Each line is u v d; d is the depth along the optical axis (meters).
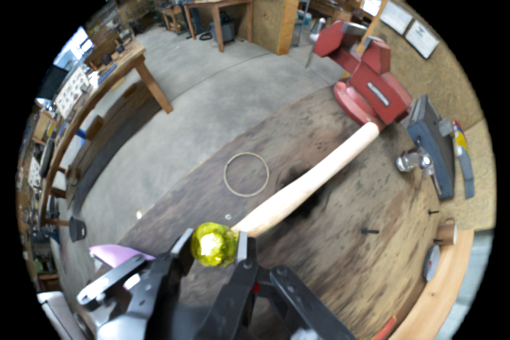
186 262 0.093
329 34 0.187
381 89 0.199
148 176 1.203
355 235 0.256
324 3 0.899
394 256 0.248
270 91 1.383
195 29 1.591
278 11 0.830
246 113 1.323
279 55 1.518
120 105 1.122
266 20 1.056
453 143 0.343
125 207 1.146
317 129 0.291
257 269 0.075
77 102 0.426
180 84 1.403
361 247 0.252
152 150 1.247
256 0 0.770
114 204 1.146
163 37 1.791
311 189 0.149
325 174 0.153
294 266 0.246
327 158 0.162
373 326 0.213
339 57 0.236
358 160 0.283
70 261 0.926
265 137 0.284
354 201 0.267
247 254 0.095
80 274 0.923
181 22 1.581
